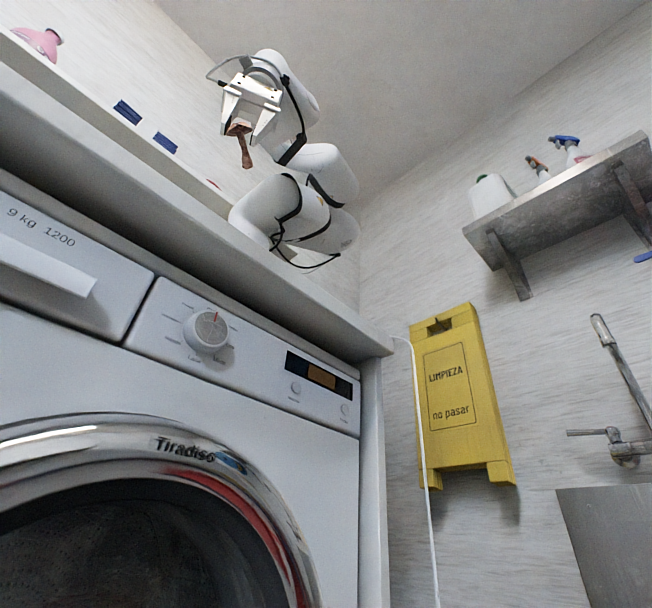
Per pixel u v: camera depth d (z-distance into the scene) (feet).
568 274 3.509
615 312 3.046
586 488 2.589
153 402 1.113
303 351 1.745
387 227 6.313
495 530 2.901
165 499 0.960
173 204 1.246
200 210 1.331
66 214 1.138
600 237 3.459
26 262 0.924
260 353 1.506
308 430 1.552
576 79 4.735
